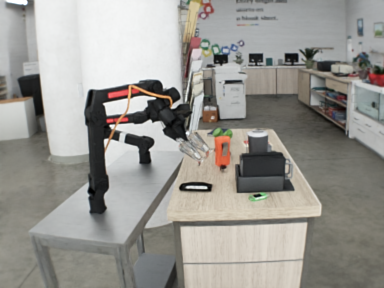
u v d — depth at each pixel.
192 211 1.083
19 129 6.402
